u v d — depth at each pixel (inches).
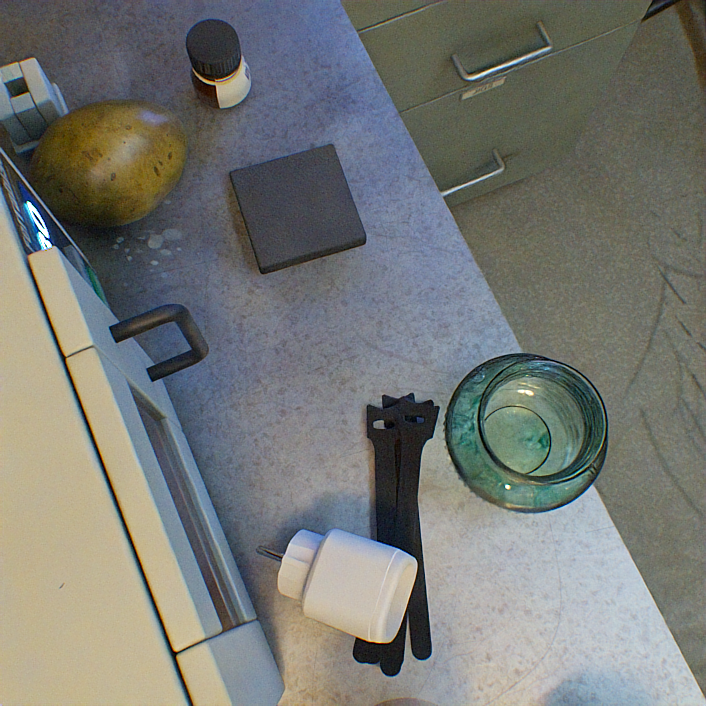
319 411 19.05
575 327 55.62
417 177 20.76
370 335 19.59
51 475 11.08
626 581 18.19
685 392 54.59
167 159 18.61
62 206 18.18
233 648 12.43
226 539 18.20
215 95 20.47
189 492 16.21
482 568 18.18
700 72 61.38
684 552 51.73
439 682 17.51
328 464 18.72
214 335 19.48
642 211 58.12
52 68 21.33
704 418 54.14
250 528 18.28
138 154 18.09
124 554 10.84
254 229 19.74
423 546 18.28
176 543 11.41
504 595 18.04
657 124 60.07
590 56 41.94
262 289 19.83
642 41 61.98
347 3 29.88
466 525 18.43
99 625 10.58
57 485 11.05
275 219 19.83
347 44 21.77
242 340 19.47
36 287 12.05
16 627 10.54
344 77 21.49
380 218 20.42
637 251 57.27
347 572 16.15
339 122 21.13
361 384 19.25
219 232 20.20
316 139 20.97
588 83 44.76
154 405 15.65
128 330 13.79
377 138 21.03
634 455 53.34
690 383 54.77
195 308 19.65
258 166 20.20
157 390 16.81
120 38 21.63
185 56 21.53
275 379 19.23
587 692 17.54
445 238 20.32
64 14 21.78
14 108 19.14
